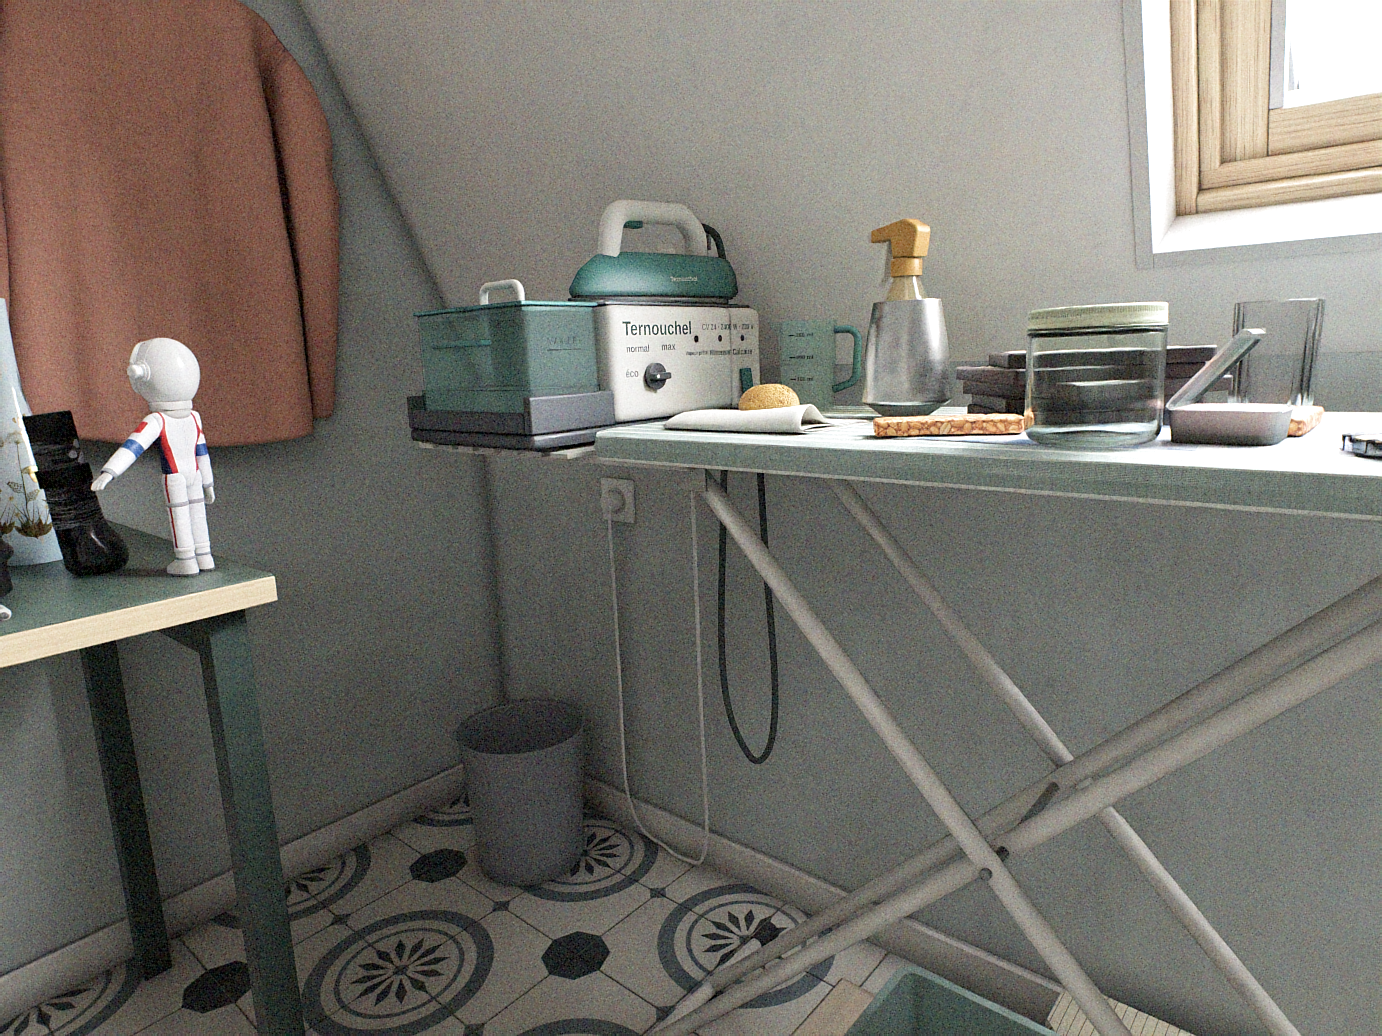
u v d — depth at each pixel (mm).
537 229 1469
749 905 1486
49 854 1322
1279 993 1004
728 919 1452
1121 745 818
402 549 1746
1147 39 818
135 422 1284
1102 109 867
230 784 922
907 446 643
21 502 967
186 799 1469
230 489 1478
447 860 1659
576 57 1213
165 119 1289
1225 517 959
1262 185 923
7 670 1260
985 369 768
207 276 1353
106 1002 1317
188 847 1479
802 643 1384
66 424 899
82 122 1206
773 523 1382
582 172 1332
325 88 1540
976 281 1054
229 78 1353
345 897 1554
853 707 1339
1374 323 836
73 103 1197
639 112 1204
